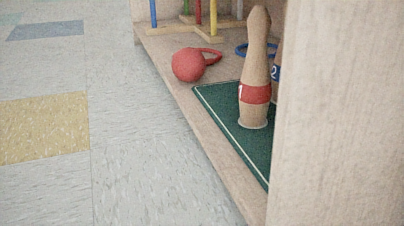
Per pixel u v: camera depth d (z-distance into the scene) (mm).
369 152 317
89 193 548
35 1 2150
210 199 532
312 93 262
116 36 1387
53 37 1385
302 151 287
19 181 576
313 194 319
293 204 316
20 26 1561
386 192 357
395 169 343
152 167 606
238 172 451
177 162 619
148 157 633
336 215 346
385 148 322
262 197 408
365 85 276
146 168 604
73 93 893
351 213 354
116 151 652
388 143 320
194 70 685
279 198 306
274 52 901
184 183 567
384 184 349
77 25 1564
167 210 512
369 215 366
